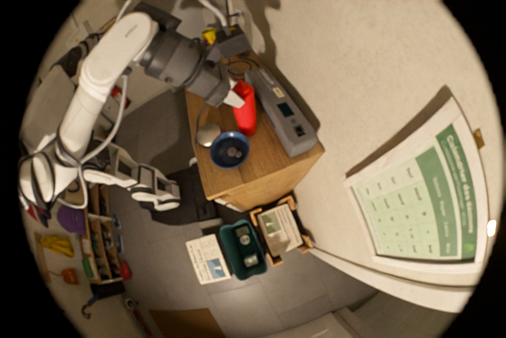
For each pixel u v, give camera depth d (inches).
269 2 11.69
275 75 21.95
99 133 58.23
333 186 18.32
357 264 16.26
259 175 16.32
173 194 37.13
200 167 16.75
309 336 25.84
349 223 16.67
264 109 17.90
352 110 10.59
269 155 17.08
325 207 22.72
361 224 12.86
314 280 40.47
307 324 32.72
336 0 5.21
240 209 33.32
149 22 3.59
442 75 2.25
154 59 5.53
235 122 18.71
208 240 34.60
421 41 2.32
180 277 40.75
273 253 36.37
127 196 50.80
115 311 22.43
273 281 41.05
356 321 24.11
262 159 16.93
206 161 16.99
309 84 14.81
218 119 18.96
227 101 11.33
